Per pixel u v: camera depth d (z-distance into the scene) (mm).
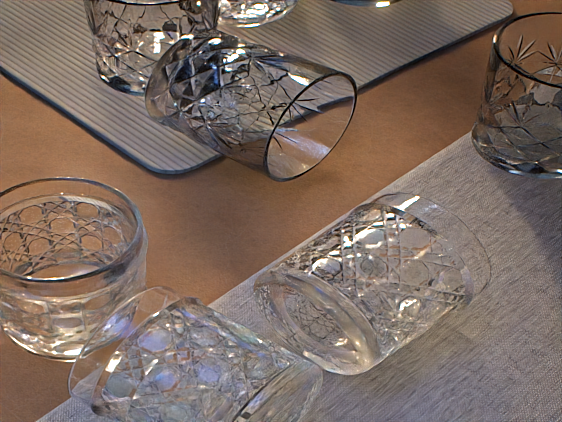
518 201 655
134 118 692
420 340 598
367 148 681
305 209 653
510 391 580
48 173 671
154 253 634
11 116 700
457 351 594
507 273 624
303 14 752
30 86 711
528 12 761
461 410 574
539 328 603
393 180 666
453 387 581
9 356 595
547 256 631
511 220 647
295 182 665
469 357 592
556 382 583
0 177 670
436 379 584
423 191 660
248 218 649
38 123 696
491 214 649
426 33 740
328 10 755
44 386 584
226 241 639
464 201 655
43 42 737
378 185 663
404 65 723
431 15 752
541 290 617
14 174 671
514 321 605
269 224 646
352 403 576
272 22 747
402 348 595
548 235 640
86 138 688
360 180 666
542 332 601
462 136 688
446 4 759
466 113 700
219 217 649
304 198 658
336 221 646
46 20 751
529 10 762
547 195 658
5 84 718
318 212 651
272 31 741
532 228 643
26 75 717
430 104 704
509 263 628
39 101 708
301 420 571
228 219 649
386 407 575
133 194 660
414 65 726
